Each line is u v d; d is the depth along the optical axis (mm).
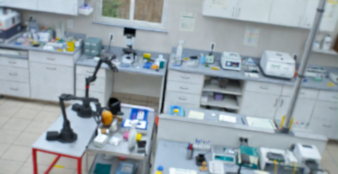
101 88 4939
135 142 2943
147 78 5451
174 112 3447
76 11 4801
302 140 2928
